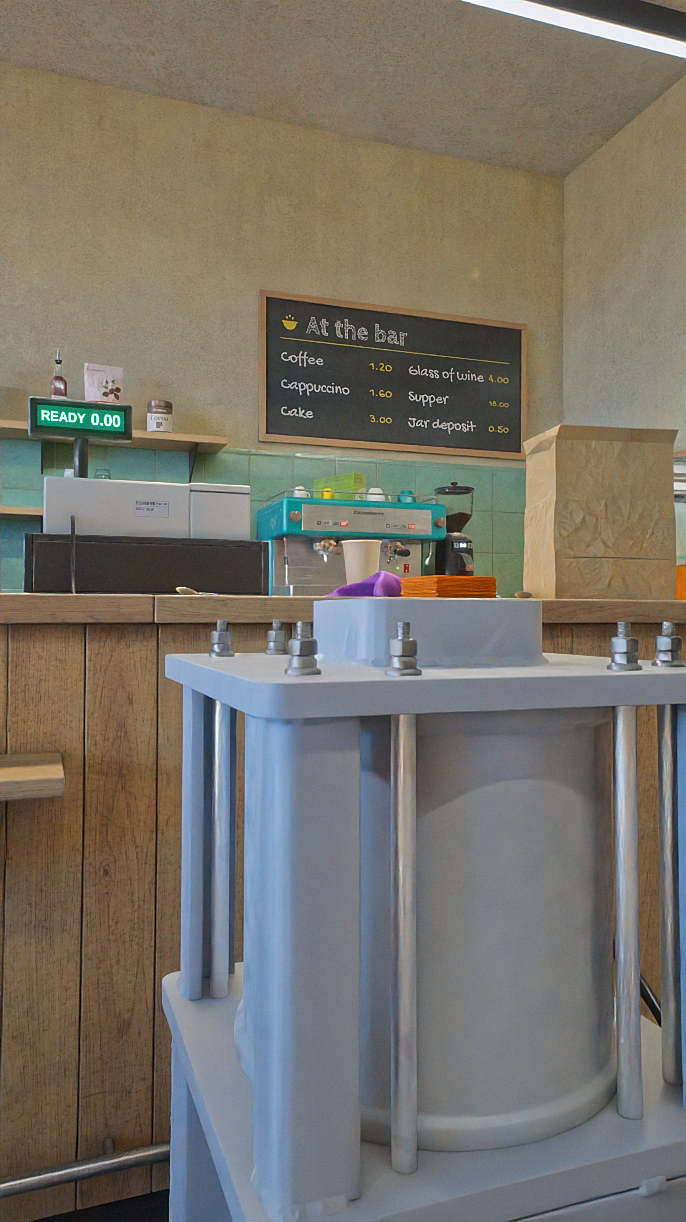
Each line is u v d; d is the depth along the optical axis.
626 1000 0.684
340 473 3.807
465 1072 0.647
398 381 3.894
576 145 3.938
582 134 3.852
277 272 3.735
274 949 0.577
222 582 1.472
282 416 3.709
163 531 1.460
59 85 3.448
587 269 4.034
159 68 3.402
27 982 1.141
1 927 1.131
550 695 0.622
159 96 3.578
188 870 0.885
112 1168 1.120
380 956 0.655
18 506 3.359
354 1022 0.586
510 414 4.085
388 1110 0.651
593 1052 0.701
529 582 1.669
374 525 3.338
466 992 0.647
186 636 1.216
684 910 0.693
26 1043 1.140
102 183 3.496
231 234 3.669
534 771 0.664
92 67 3.402
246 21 3.138
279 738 0.577
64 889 1.157
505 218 4.115
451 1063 0.646
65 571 1.387
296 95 3.564
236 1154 0.634
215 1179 0.869
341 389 3.801
